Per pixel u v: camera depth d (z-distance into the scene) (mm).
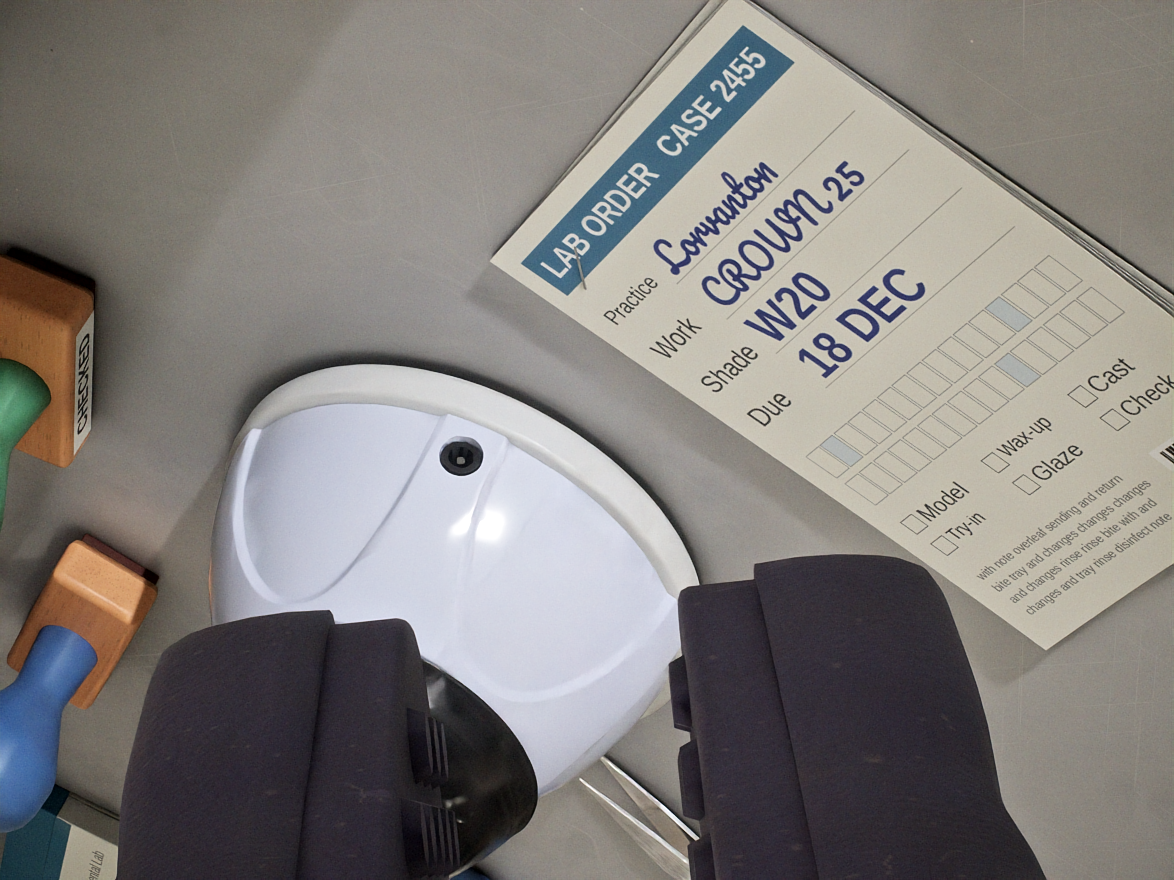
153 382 742
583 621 686
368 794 116
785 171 607
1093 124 571
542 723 687
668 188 623
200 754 120
